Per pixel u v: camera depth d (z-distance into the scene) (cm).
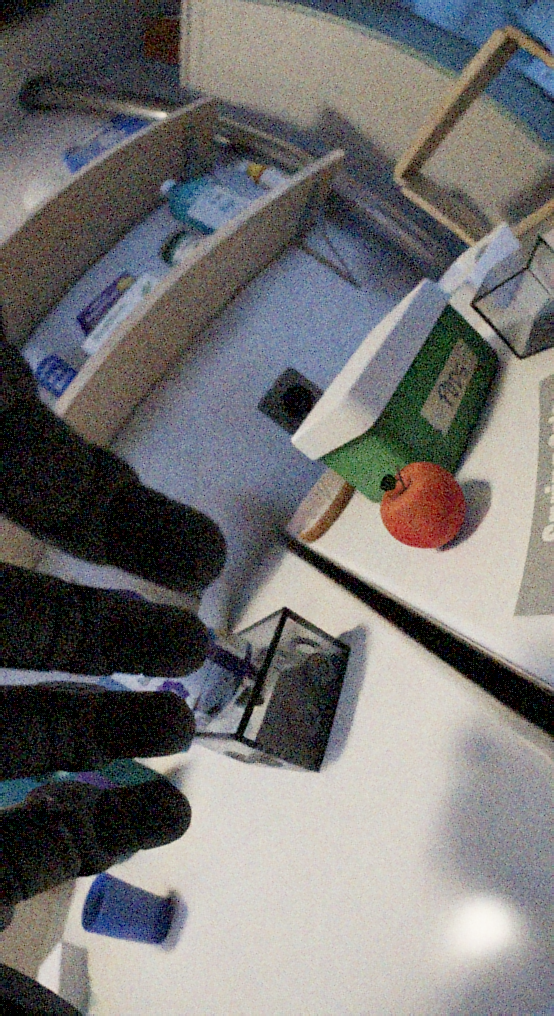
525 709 78.6
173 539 7.3
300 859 13.3
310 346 74.1
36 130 51.3
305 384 71.6
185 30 25.4
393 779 13.6
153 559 7.2
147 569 7.3
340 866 11.3
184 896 16.0
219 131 53.9
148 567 7.3
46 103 44.7
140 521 7.0
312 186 49.8
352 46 25.0
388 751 15.3
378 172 62.6
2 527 43.4
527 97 26.0
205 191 51.4
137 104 47.7
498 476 21.6
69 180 37.3
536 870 5.0
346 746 18.1
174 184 52.9
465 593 18.4
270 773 21.8
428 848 9.1
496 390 27.8
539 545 15.0
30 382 5.0
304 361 74.2
